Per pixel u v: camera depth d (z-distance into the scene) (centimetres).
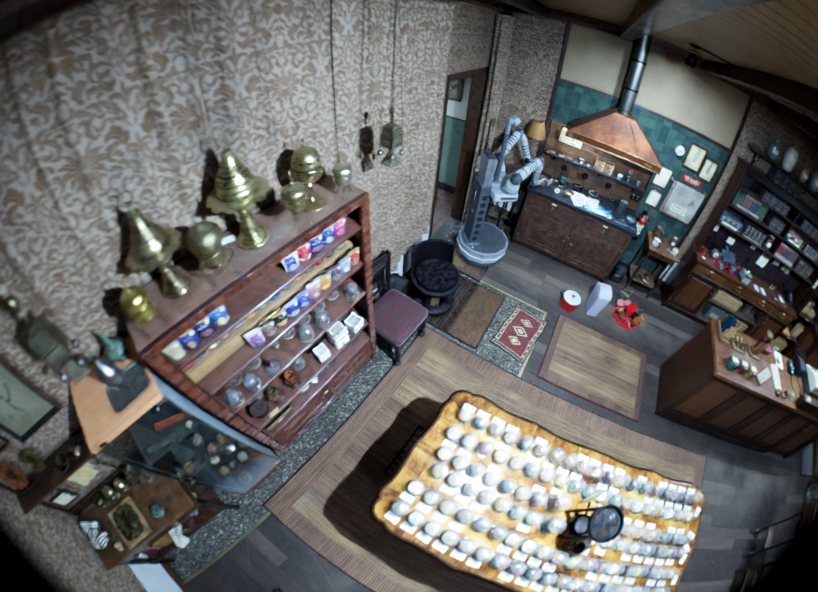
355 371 233.9
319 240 137.6
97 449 47.1
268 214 131.7
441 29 185.4
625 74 248.1
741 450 115.9
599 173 308.2
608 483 105.0
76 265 64.0
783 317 163.7
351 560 115.6
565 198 321.2
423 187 270.6
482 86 307.2
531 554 80.2
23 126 35.5
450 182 472.0
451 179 467.9
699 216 255.1
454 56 228.2
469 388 234.0
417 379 240.7
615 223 287.2
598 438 184.1
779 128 142.2
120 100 63.0
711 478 111.2
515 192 287.5
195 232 83.1
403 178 229.8
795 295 160.2
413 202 268.3
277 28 101.3
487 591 92.6
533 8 213.0
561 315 295.7
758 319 200.3
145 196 83.6
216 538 107.4
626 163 292.9
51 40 33.6
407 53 170.3
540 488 111.6
